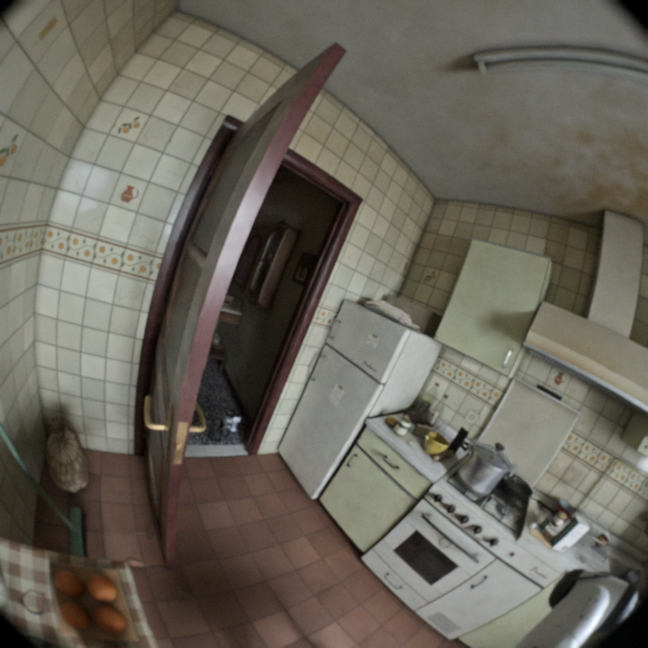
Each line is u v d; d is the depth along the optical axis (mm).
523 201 1202
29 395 616
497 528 609
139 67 544
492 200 1436
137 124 691
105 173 704
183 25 516
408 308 1675
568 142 538
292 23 584
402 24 459
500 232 1426
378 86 905
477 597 459
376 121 1228
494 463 798
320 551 1072
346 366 1528
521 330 1004
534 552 417
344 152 1308
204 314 417
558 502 637
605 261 683
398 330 1300
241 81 842
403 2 345
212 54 692
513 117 652
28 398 600
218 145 939
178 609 418
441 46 496
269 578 791
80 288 803
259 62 826
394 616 618
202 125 859
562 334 776
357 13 465
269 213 2883
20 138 210
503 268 1135
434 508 875
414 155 1430
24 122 188
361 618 609
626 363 480
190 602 485
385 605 703
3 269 357
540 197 1041
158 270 1011
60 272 717
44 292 684
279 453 1921
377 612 652
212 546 869
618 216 589
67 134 449
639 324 569
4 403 378
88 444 978
